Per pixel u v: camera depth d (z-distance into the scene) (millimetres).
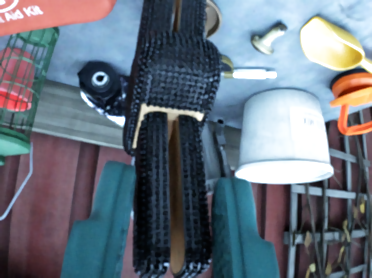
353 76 446
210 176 571
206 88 116
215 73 115
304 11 336
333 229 960
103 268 65
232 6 349
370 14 309
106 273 65
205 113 125
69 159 599
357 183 1031
